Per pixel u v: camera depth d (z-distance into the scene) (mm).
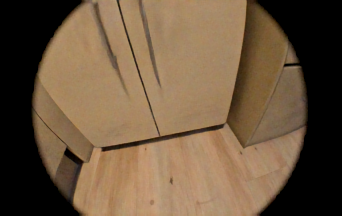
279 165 387
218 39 283
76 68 279
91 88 320
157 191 400
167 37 267
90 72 292
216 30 268
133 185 425
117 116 398
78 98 333
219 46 294
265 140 465
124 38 256
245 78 377
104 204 380
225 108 443
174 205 361
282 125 405
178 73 329
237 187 369
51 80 284
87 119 389
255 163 416
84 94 328
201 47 291
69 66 272
